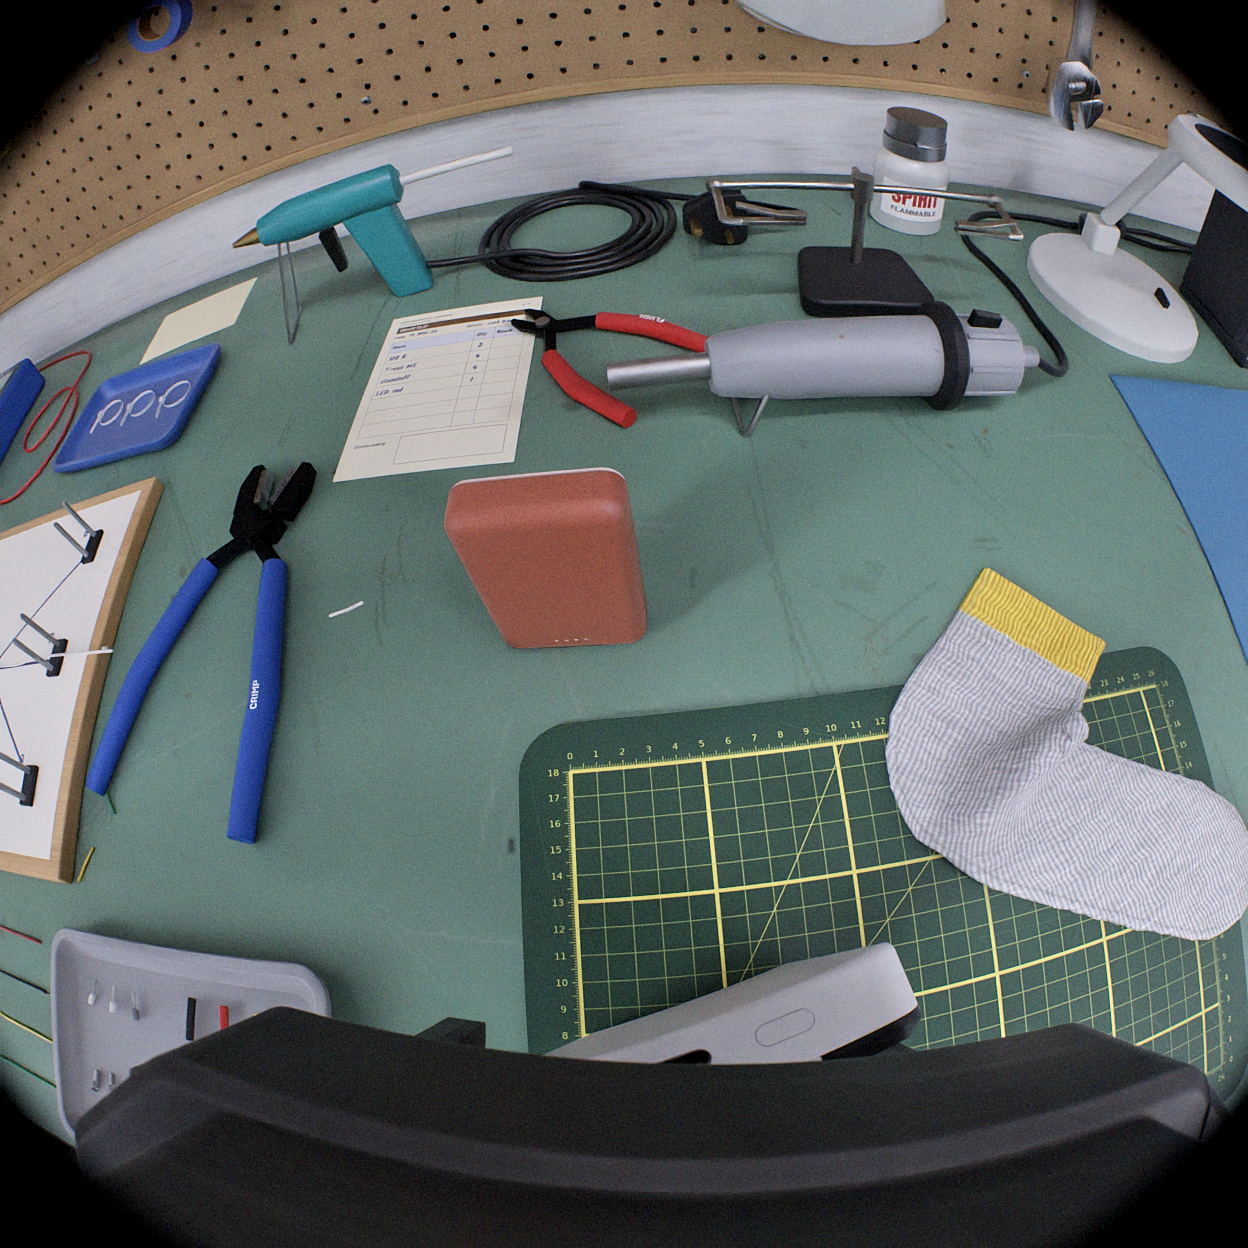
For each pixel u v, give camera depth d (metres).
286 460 0.372
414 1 0.333
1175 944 0.190
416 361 0.399
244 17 0.308
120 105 0.336
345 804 0.266
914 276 0.378
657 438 0.343
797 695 0.270
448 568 0.318
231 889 0.250
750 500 0.318
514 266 0.435
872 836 0.235
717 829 0.244
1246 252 0.294
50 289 0.489
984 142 0.447
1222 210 0.301
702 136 0.473
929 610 0.281
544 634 0.277
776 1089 0.051
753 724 0.262
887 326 0.302
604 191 0.484
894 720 0.253
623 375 0.319
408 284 0.432
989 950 0.207
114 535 0.350
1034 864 0.217
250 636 0.313
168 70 0.326
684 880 0.236
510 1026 0.218
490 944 0.234
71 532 0.361
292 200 0.356
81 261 0.459
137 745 0.289
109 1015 0.216
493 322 0.409
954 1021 0.197
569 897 0.237
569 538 0.221
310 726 0.285
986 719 0.247
